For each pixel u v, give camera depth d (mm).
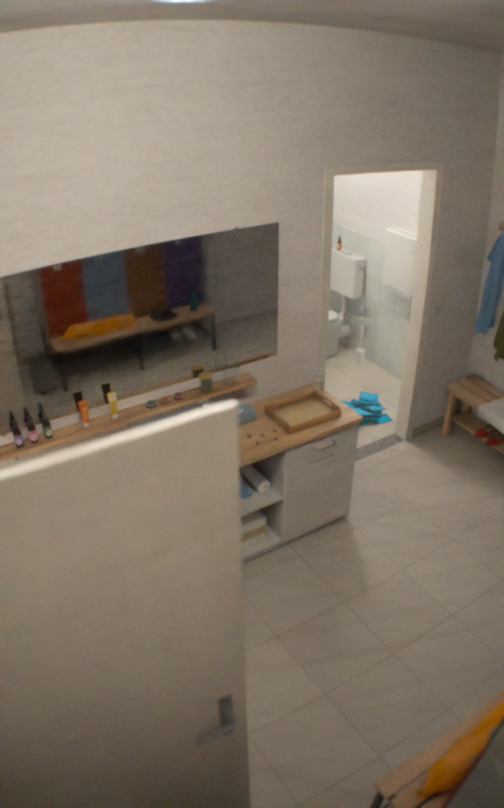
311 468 3465
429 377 4502
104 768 1412
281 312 3473
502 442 4347
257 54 2674
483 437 4395
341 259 5560
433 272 3997
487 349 4491
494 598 3237
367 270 5501
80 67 2277
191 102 2628
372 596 3312
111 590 1129
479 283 4362
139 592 1173
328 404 3571
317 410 3534
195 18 2357
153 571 1167
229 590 1322
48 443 2897
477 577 3395
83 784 1402
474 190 3905
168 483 1089
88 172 2529
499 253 4030
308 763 2396
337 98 3025
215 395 3337
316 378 3643
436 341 4363
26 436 2931
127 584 1145
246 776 1894
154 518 1108
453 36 2684
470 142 3689
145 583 1170
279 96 2847
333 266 5699
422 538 3718
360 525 3843
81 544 1041
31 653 1088
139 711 1363
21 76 2159
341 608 3242
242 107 2774
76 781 1378
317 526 3747
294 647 3010
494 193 3992
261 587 3390
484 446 4580
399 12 1907
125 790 1527
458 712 2588
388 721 2581
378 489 4158
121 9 1816
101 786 1451
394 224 5017
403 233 4853
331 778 2320
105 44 2282
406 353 4391
